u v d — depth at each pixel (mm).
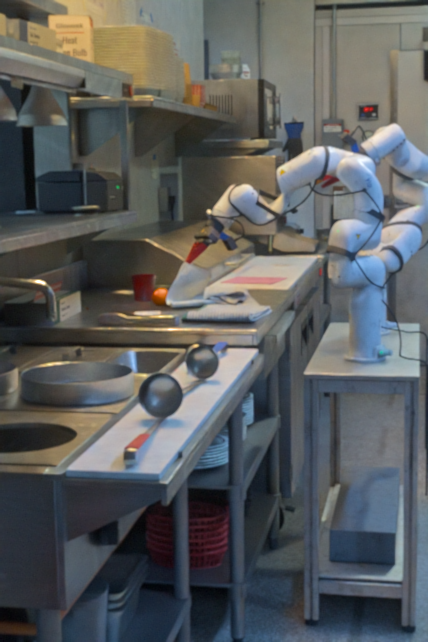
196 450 1877
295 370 3833
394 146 3297
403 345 3410
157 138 4526
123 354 2714
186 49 5573
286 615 3172
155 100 3648
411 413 2955
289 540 3799
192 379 2369
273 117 5768
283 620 3138
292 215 7029
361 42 6786
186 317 2923
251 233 5003
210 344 2785
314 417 3002
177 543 2793
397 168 3635
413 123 6710
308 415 3004
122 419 2009
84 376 2369
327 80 6861
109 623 2525
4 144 3721
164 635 2599
